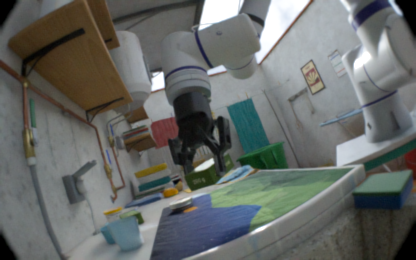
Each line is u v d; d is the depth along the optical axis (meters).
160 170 1.320
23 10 0.332
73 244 0.389
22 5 0.318
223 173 0.374
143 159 2.603
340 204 0.271
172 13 1.726
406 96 1.277
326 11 1.944
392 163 1.643
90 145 0.836
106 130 1.211
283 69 3.391
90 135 0.876
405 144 0.327
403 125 0.365
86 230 0.500
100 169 0.869
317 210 0.263
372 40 0.308
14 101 0.317
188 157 0.428
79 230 0.458
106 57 0.576
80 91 0.695
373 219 0.223
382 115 0.421
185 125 0.424
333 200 0.270
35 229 0.268
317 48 2.418
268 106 3.917
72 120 0.697
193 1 1.613
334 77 2.320
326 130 2.814
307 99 3.023
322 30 2.176
